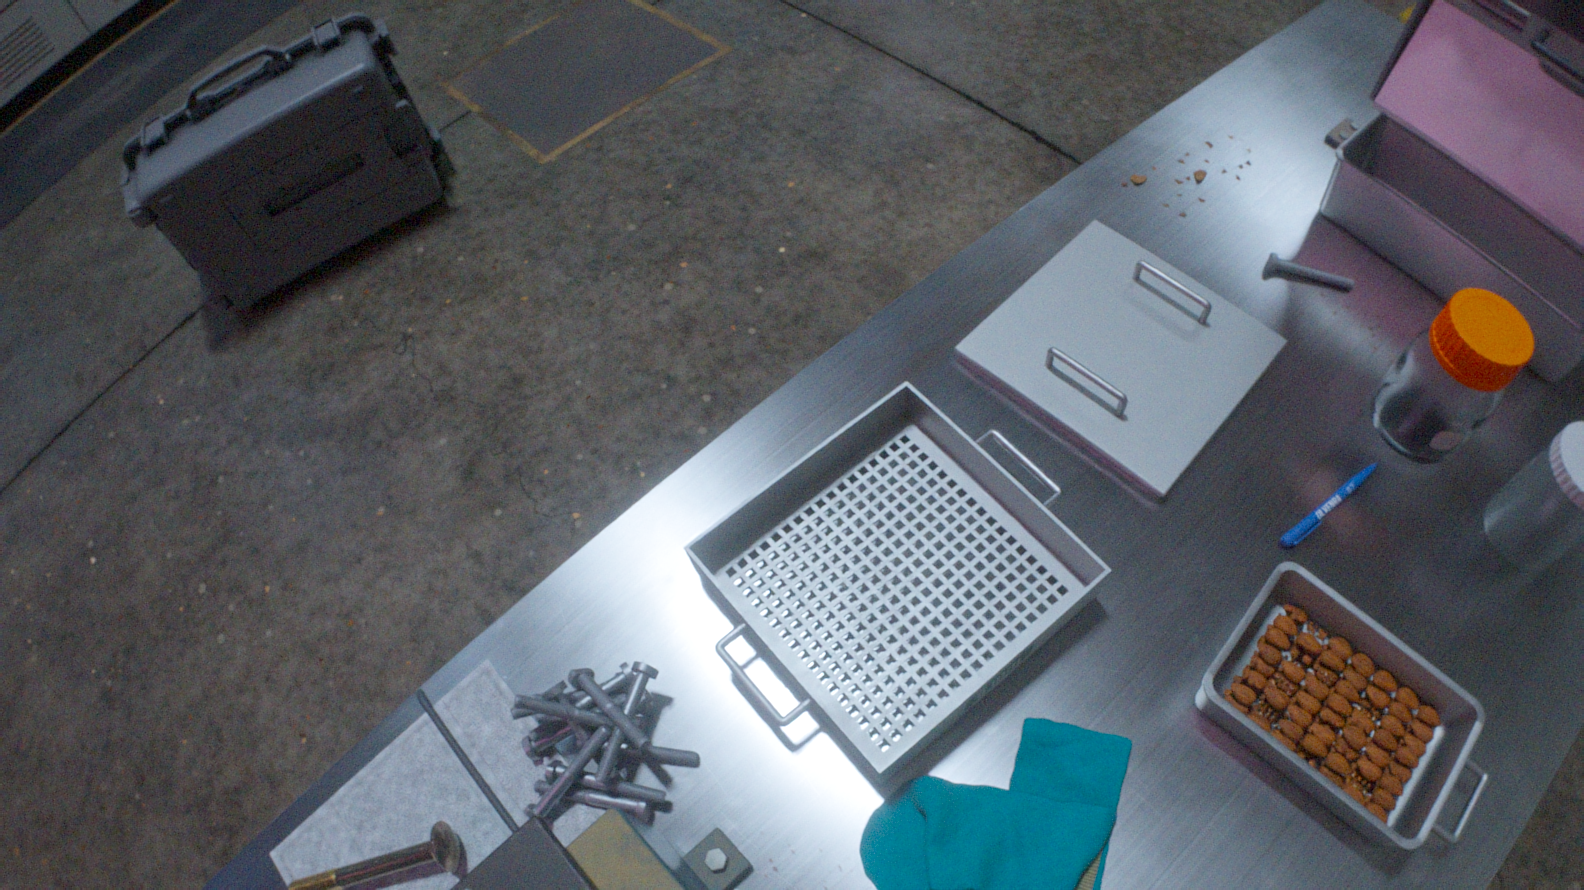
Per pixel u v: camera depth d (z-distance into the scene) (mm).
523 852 520
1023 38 2174
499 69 2279
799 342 1786
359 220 1915
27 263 2219
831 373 825
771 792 677
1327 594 657
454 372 1826
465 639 1577
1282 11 2216
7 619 1678
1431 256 798
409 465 1739
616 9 2356
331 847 672
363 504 1711
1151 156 924
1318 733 637
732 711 704
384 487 1723
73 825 1471
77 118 2554
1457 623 689
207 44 2613
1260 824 640
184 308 2013
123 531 1742
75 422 1898
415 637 1585
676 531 770
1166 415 769
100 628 1646
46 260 2206
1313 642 665
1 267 2238
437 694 725
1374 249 854
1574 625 679
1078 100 2055
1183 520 744
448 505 1693
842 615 718
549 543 1642
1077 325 813
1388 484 746
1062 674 698
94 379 1952
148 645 1620
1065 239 877
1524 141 683
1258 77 981
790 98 2111
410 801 684
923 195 1936
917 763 679
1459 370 643
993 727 686
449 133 2177
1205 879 628
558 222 1985
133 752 1527
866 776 677
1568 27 606
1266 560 725
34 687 1601
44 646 1640
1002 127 2022
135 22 2801
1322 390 789
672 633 733
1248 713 666
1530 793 627
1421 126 745
